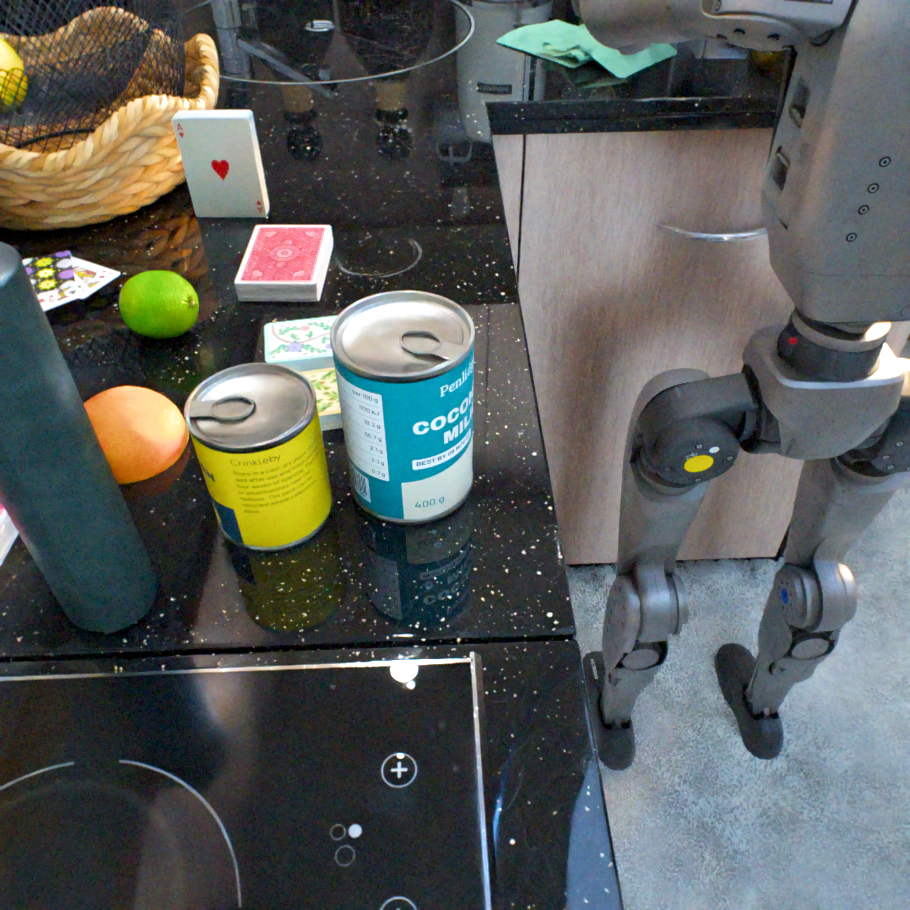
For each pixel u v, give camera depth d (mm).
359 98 923
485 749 376
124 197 709
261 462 413
